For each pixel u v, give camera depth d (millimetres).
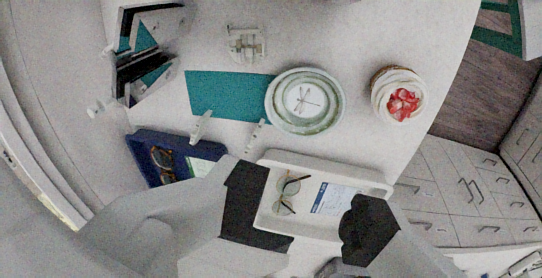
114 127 308
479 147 1086
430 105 212
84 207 241
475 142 1074
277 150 301
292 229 404
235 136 310
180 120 312
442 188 700
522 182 711
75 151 227
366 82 218
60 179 193
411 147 257
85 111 236
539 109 605
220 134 313
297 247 522
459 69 838
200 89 266
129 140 319
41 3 106
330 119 244
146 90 205
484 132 1006
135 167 385
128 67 175
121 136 330
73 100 208
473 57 765
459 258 465
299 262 601
